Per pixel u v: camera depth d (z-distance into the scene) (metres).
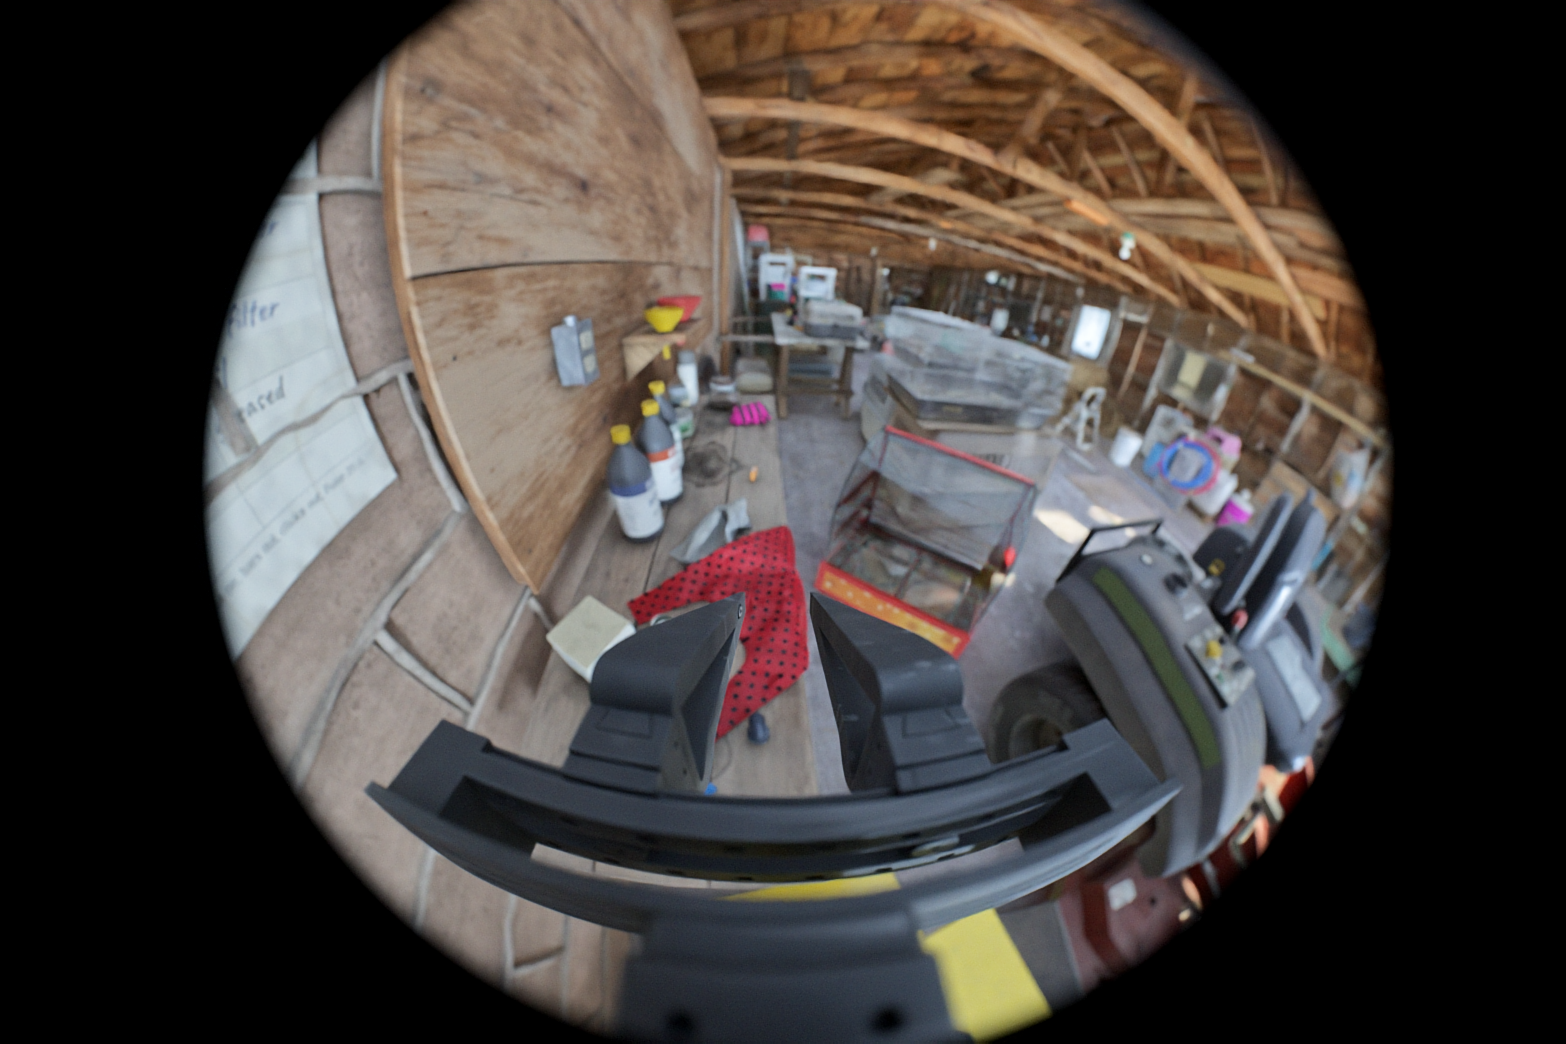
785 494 2.214
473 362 0.292
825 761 0.939
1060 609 0.725
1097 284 4.722
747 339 2.904
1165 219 1.254
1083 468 3.046
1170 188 1.834
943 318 2.266
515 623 0.421
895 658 0.069
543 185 0.331
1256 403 2.192
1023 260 4.853
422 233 0.169
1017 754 0.796
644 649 0.069
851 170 2.349
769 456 0.949
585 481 0.616
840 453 2.724
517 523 0.396
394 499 0.222
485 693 0.312
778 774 0.325
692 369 1.169
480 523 0.368
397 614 0.208
